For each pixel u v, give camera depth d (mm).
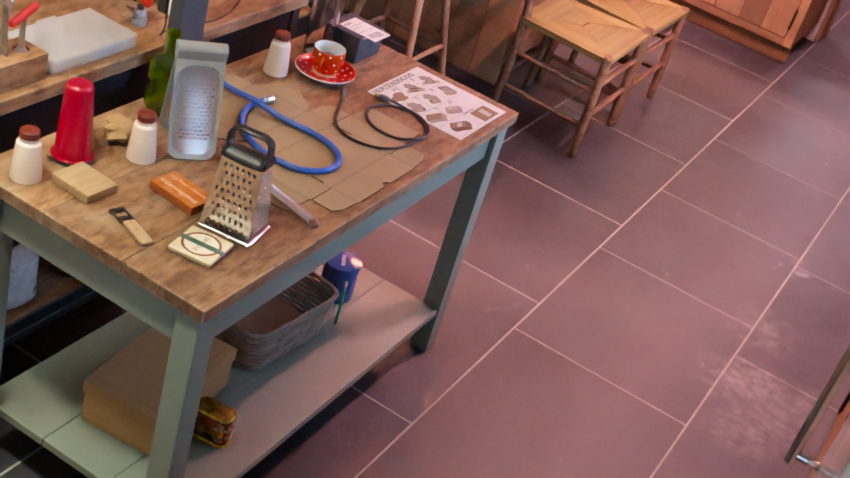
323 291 3390
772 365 4022
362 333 3318
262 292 2437
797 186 5218
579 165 4843
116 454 2724
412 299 3510
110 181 2418
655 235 4537
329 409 3276
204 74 2539
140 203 2418
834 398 3958
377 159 2806
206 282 2265
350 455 3153
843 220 5062
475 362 3615
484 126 3094
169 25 2777
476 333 3735
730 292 4339
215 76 2551
